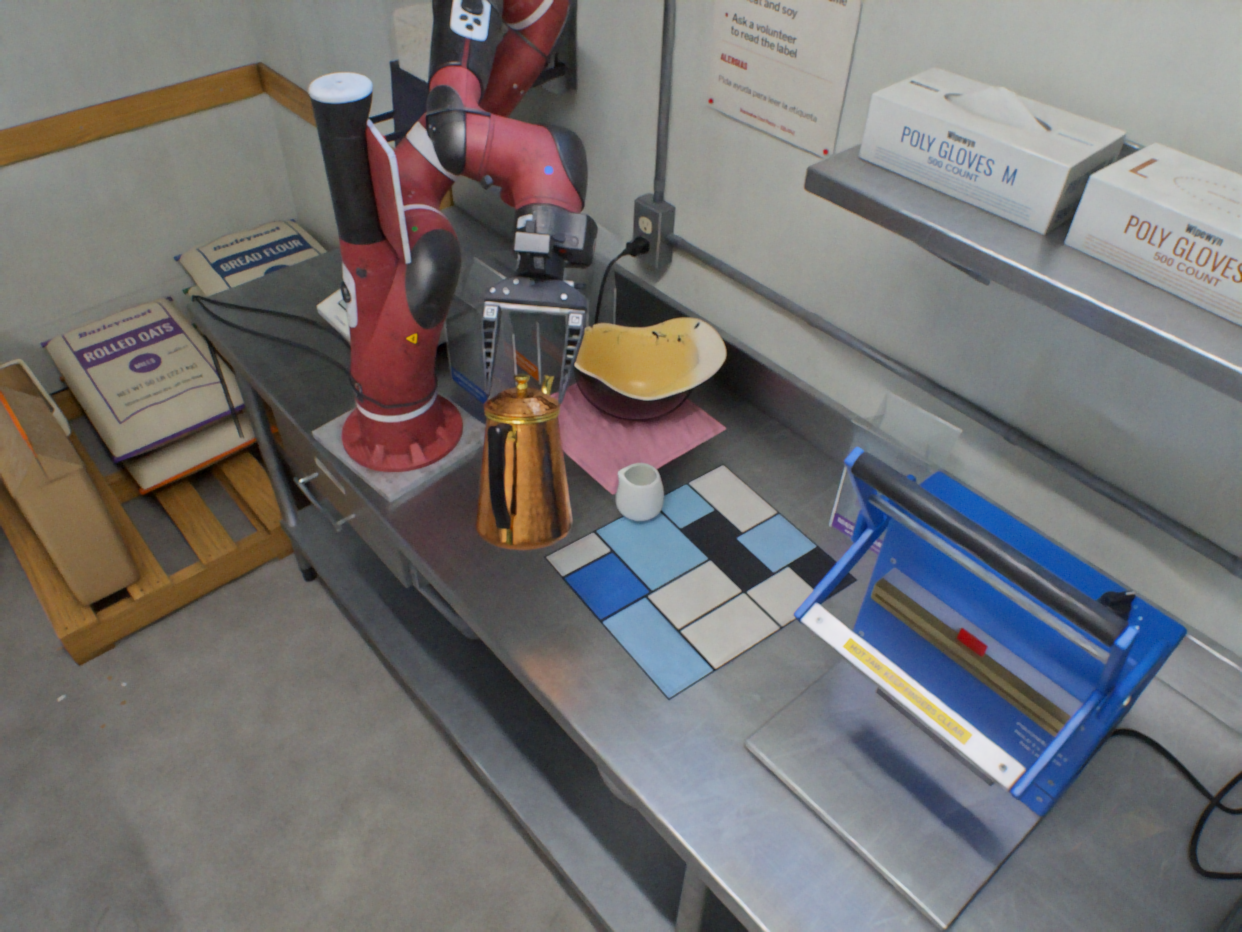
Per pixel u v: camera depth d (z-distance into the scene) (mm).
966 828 1109
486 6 1237
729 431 1659
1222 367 797
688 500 1532
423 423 1551
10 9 2354
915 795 1139
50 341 2793
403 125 1649
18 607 2479
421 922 1906
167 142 2792
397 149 1502
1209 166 898
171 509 2577
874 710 1226
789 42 1310
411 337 1413
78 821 2052
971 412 1339
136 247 2904
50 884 1951
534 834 1810
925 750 1184
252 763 2159
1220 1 899
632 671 1293
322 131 1218
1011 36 1073
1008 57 1086
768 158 1445
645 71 1568
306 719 2245
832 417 1562
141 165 2779
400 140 1671
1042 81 1069
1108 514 1260
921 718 907
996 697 1082
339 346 1832
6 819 2052
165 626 2439
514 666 1308
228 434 2665
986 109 982
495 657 2106
